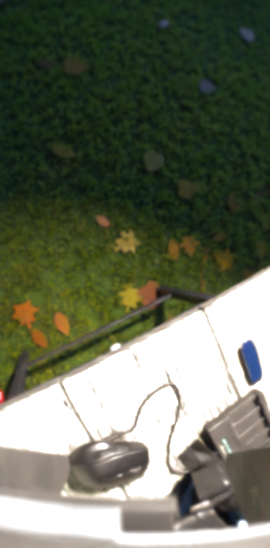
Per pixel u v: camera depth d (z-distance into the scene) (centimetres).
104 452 32.1
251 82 130.0
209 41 128.6
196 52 125.8
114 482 31.9
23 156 106.1
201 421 38.7
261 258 125.9
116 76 116.3
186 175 121.7
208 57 127.8
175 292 93.1
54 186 109.3
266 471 9.7
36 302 106.6
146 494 36.6
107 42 115.9
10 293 104.0
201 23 126.8
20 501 6.0
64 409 34.6
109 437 35.0
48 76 109.5
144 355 37.1
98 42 113.5
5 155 105.2
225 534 5.4
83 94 112.8
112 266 111.1
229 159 127.0
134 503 6.1
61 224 109.5
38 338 104.4
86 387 35.4
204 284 121.8
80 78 112.6
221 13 131.3
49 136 108.4
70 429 34.7
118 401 36.2
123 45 115.6
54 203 107.7
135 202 116.1
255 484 10.6
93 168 111.1
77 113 112.0
